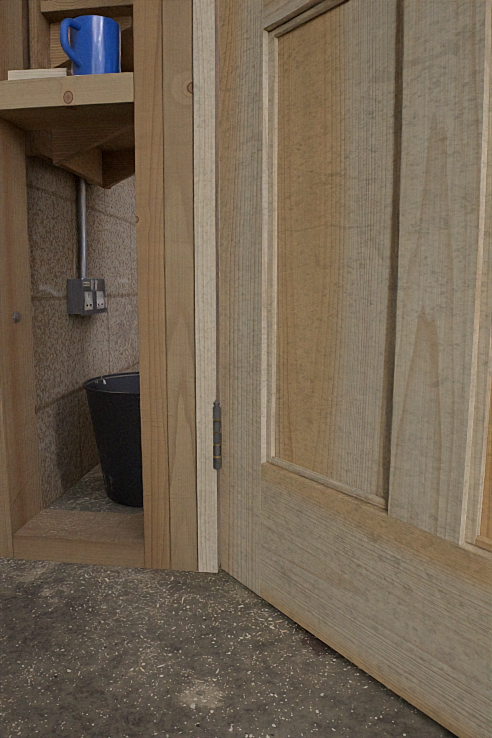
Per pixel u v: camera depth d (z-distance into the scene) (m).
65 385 1.270
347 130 0.631
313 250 0.694
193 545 0.913
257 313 0.773
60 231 1.226
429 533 0.566
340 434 0.682
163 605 0.819
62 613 0.794
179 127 0.820
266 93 0.726
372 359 0.630
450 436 0.537
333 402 0.688
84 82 0.826
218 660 0.695
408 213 0.555
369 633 0.646
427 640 0.577
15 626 0.760
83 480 1.356
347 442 0.674
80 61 0.834
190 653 0.709
